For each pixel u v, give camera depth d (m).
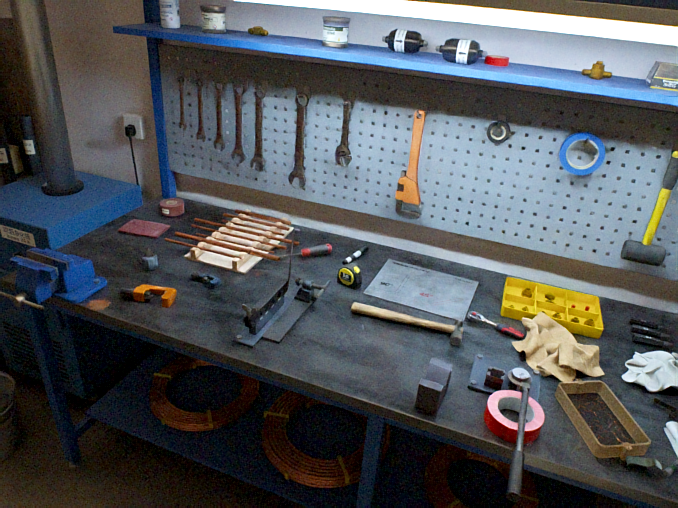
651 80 1.191
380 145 1.642
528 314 1.454
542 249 1.592
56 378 1.701
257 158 1.766
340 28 1.409
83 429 1.893
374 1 1.107
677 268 1.519
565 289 1.641
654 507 1.035
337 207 1.860
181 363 2.138
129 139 2.006
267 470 1.751
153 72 1.824
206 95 1.860
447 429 1.105
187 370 2.154
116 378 2.316
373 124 1.677
